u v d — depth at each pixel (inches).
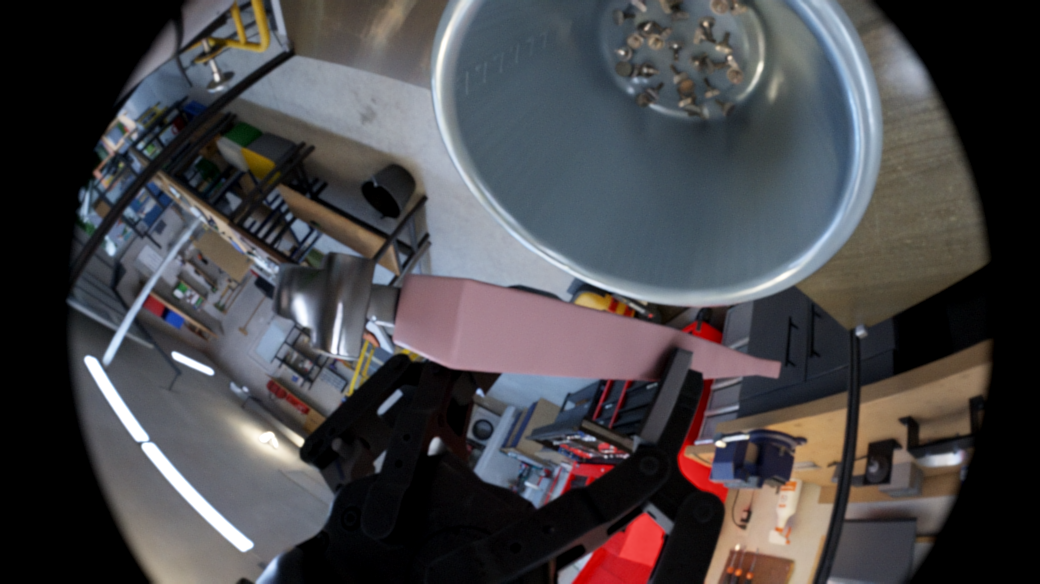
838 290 18.00
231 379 224.68
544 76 11.33
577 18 10.82
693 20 10.59
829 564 12.17
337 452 4.41
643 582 63.60
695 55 11.95
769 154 9.95
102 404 51.33
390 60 18.70
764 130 10.64
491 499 3.45
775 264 8.20
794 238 7.64
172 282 167.99
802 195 7.54
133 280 131.59
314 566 2.68
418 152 73.67
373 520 3.11
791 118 8.45
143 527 34.31
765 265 8.59
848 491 14.16
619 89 15.07
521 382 197.91
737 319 62.41
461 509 3.41
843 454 15.71
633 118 15.02
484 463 249.79
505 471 251.04
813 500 39.09
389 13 15.38
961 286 24.10
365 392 4.86
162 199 120.54
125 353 90.30
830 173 5.91
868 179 4.56
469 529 3.23
